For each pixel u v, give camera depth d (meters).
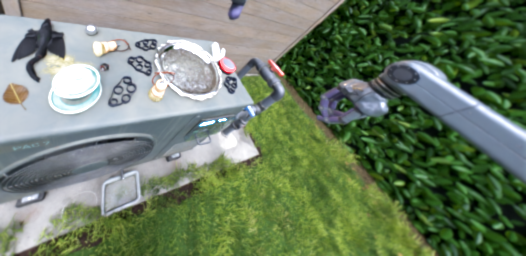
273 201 1.063
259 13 1.289
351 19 1.888
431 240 1.277
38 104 0.369
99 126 0.390
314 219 1.082
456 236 1.236
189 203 0.881
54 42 0.500
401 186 1.436
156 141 0.623
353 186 1.392
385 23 1.680
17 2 0.707
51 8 0.779
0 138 0.306
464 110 0.301
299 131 1.661
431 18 1.450
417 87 0.350
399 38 1.592
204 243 0.789
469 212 1.206
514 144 0.260
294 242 0.925
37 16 0.785
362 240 1.080
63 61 0.473
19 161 0.391
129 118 0.428
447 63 1.330
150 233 0.743
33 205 0.664
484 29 1.243
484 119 0.284
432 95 0.333
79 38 0.563
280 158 1.319
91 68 0.425
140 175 0.876
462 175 1.201
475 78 1.249
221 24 1.243
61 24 0.578
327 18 2.060
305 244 0.953
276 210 1.017
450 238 1.226
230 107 0.615
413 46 1.515
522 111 1.062
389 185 1.501
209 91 0.605
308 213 1.072
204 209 0.888
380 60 1.625
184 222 0.816
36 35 0.483
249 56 1.755
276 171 1.205
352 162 1.613
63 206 0.693
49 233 0.630
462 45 1.272
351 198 1.324
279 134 1.516
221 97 0.626
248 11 1.231
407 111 1.458
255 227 0.901
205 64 0.747
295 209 1.081
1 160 0.365
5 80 0.379
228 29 1.313
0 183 0.445
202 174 0.985
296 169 1.299
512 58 1.146
